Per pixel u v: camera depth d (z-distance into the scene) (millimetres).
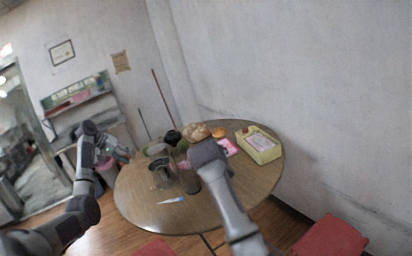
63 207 1909
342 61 556
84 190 450
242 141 915
